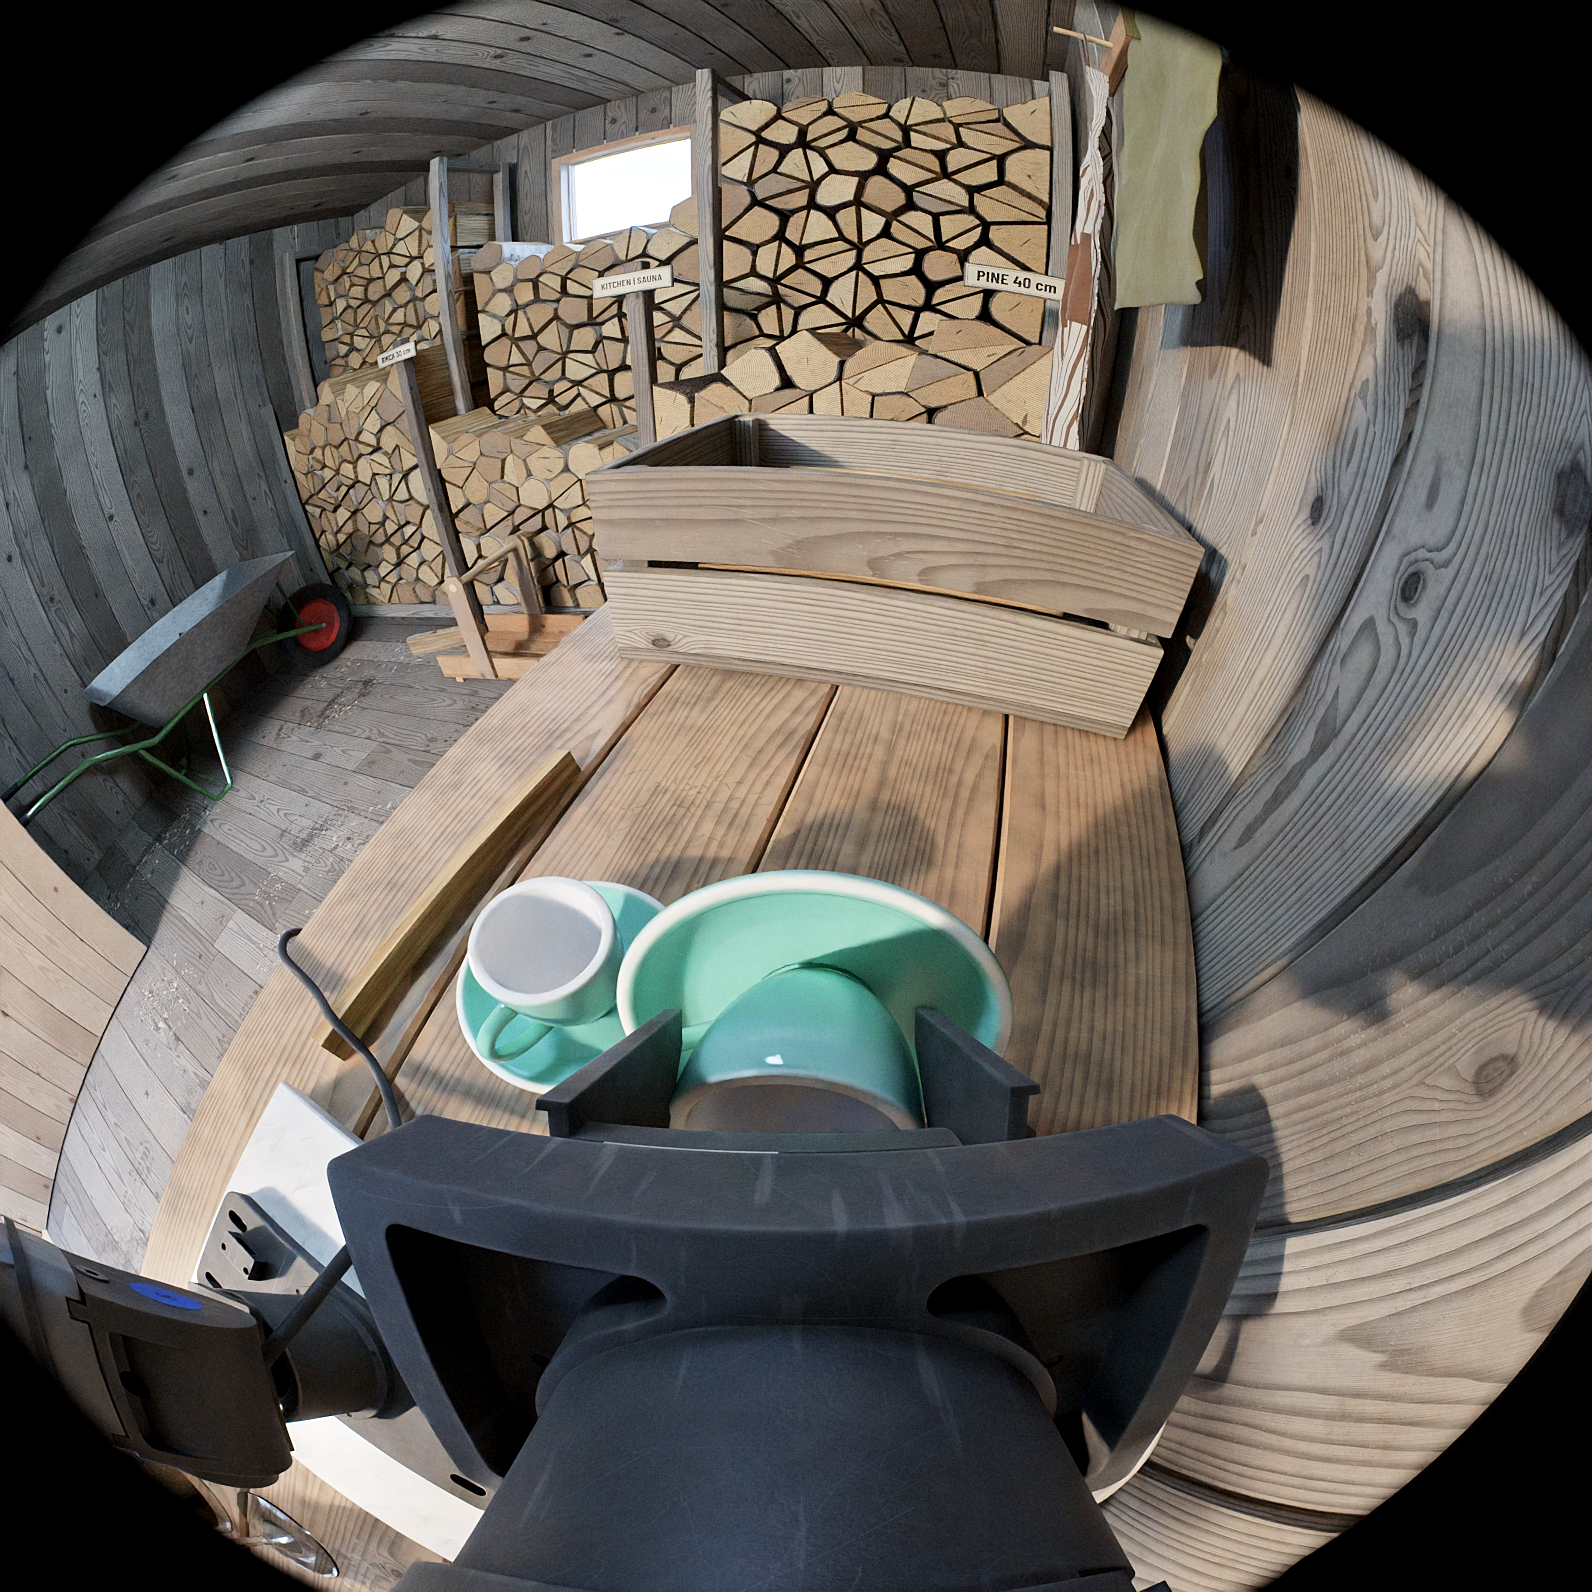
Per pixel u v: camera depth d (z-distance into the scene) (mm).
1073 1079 235
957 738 393
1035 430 923
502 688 1702
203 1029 874
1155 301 238
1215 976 263
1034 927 292
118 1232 423
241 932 1068
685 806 351
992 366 845
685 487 332
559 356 1397
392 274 1054
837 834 336
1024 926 293
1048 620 348
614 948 220
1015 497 291
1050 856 324
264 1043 230
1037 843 331
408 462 1502
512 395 1543
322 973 265
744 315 1148
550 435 1379
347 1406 80
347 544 1867
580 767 375
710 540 361
